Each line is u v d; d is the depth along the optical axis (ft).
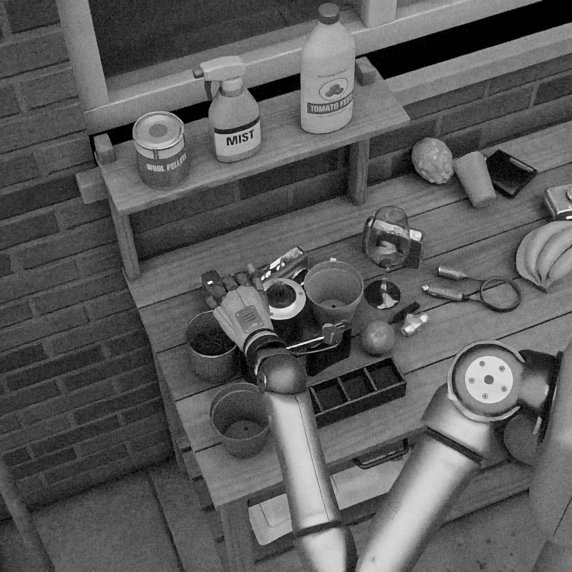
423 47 6.443
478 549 8.250
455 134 6.961
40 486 8.341
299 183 6.703
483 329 6.199
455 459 4.298
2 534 8.421
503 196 6.847
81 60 5.592
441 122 6.803
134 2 9.384
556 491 4.282
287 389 4.719
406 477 4.371
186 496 8.588
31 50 5.098
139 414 8.099
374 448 5.775
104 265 6.558
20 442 7.734
